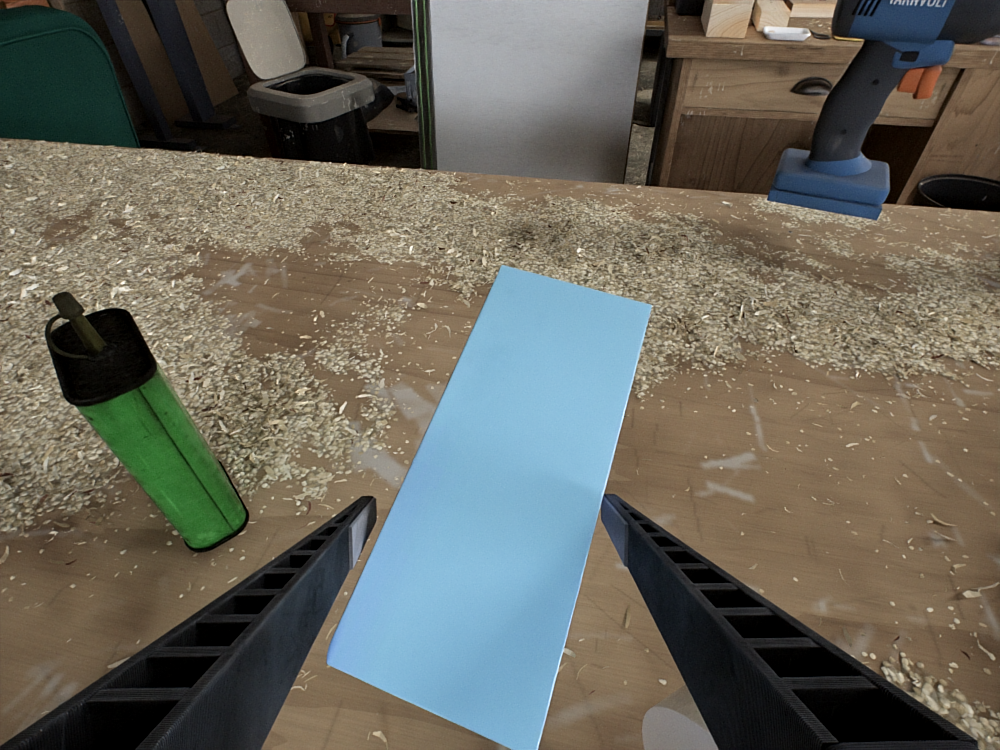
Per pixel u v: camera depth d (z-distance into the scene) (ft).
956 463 1.136
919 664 0.849
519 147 6.331
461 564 0.513
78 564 0.997
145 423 0.797
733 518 1.048
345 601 0.939
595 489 0.550
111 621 0.920
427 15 5.766
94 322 0.870
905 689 0.826
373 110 9.171
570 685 0.837
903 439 1.186
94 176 2.284
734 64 4.590
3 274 1.724
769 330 1.461
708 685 0.317
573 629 0.899
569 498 0.545
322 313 1.555
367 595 0.499
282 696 0.334
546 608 0.494
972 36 1.281
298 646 0.362
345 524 0.492
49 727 0.221
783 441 1.186
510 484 0.552
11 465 1.164
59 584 0.969
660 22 13.884
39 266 1.772
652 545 0.434
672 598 0.379
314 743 0.786
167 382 0.874
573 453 0.569
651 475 1.125
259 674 0.301
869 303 1.553
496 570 0.510
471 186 2.176
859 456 1.153
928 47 1.334
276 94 6.427
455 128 6.367
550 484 0.552
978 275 1.653
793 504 1.069
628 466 1.143
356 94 6.722
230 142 10.577
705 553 0.995
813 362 1.374
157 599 0.947
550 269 1.699
